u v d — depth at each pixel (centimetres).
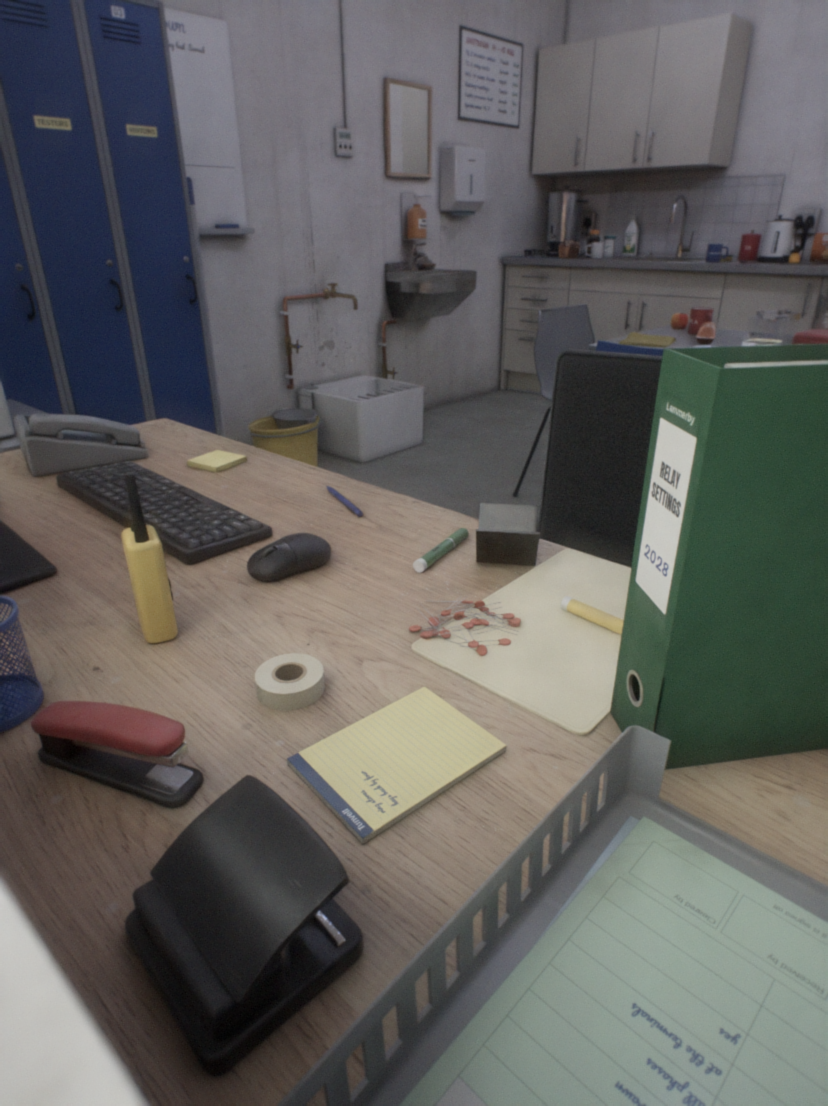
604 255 461.4
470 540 94.9
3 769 55.6
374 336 403.1
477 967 39.8
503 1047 36.1
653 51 391.7
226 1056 35.0
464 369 474.8
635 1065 35.2
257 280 334.8
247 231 316.5
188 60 280.4
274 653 70.3
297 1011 38.2
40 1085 6.9
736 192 414.8
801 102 380.4
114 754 53.2
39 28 205.1
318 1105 34.2
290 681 62.8
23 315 223.9
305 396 369.2
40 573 84.6
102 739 51.4
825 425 43.6
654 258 448.7
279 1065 35.9
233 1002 35.2
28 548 90.0
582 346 302.9
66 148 219.3
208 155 297.8
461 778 53.9
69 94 215.6
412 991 34.6
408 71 366.1
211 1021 34.6
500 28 407.0
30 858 47.7
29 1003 7.7
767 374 41.5
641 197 452.3
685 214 431.2
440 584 83.4
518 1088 34.3
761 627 50.1
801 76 376.6
